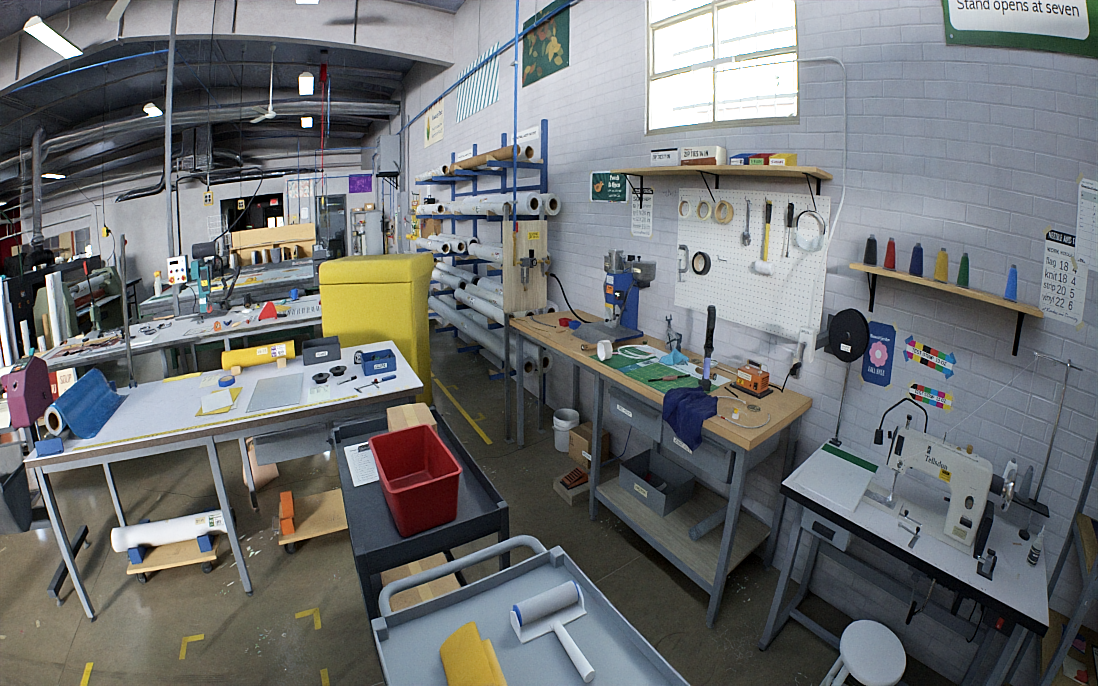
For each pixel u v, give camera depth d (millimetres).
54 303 2780
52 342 3015
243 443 2351
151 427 1479
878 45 1391
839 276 1769
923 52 1212
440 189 6749
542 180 3926
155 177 11006
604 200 3263
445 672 706
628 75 2860
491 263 5219
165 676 1200
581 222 3557
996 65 932
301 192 11494
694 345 2649
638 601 2073
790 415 1789
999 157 1008
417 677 703
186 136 9439
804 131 1822
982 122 1047
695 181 2491
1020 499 948
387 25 5195
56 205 8372
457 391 4619
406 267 3007
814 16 1637
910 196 1402
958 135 1155
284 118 11145
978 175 1107
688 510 2390
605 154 3192
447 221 6553
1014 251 1007
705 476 2650
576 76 3382
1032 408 967
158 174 11062
